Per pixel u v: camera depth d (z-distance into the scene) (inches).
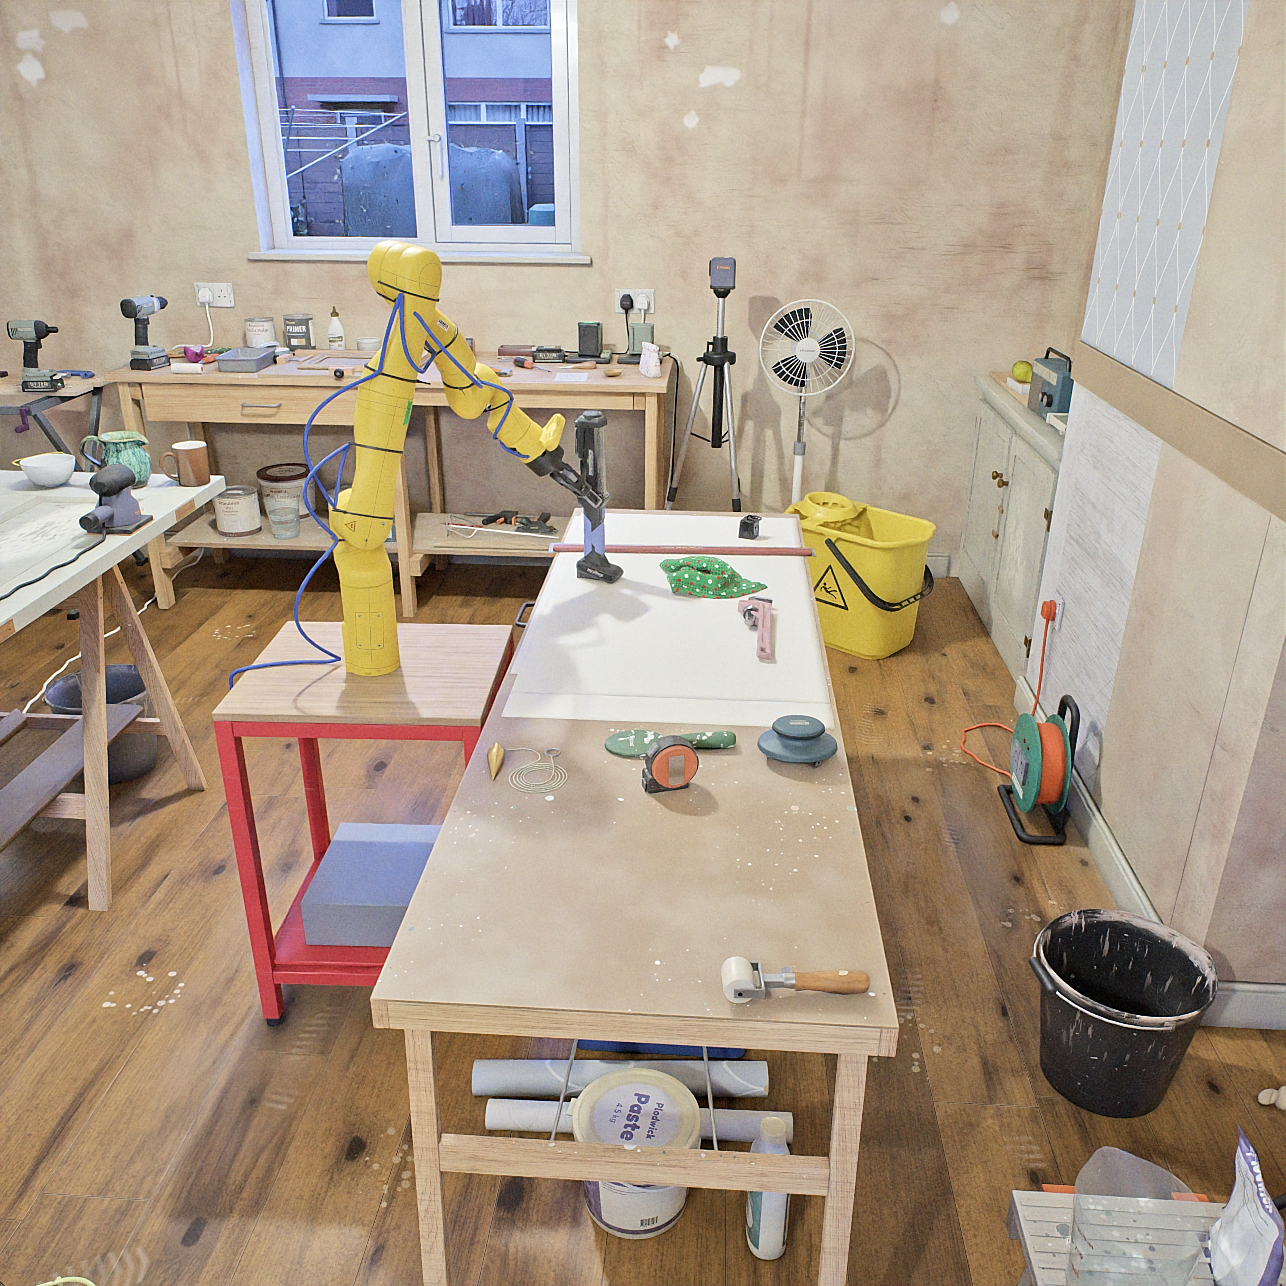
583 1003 46.84
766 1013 46.36
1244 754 78.97
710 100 151.71
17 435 178.30
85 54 154.87
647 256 160.49
